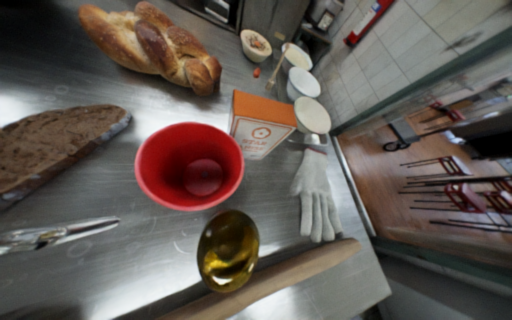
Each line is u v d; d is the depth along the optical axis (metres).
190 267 0.162
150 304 0.141
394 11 1.269
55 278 0.129
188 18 0.339
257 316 0.169
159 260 0.154
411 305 0.834
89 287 0.133
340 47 1.737
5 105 0.160
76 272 0.133
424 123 3.586
